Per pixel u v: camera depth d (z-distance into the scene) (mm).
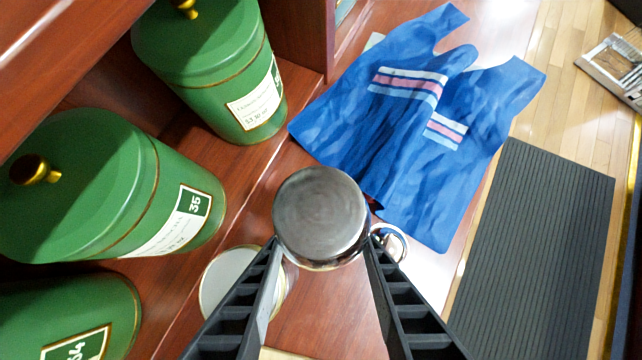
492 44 398
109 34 97
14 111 81
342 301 289
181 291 276
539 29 1530
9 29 76
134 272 285
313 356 272
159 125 338
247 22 196
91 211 150
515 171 1240
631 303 1038
